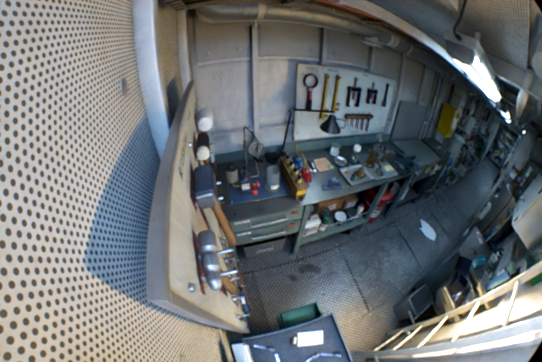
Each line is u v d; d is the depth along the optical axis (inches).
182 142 13.73
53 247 2.45
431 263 62.42
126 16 6.31
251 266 73.54
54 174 3.09
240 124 61.85
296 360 21.65
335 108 61.40
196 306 7.42
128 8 6.13
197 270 10.17
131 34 7.87
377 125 71.14
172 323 8.59
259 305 60.53
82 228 4.22
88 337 2.08
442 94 70.78
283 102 60.30
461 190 99.83
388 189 78.60
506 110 23.52
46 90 2.27
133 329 4.63
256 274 70.82
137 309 5.83
